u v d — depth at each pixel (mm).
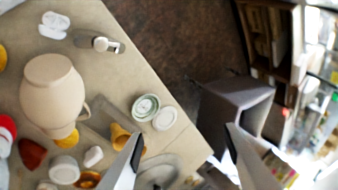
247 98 1379
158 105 546
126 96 492
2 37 242
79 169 504
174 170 793
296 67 1549
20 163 370
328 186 4040
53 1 282
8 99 301
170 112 608
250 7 1625
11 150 341
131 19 1260
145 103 529
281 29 1615
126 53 435
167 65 1642
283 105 2238
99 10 349
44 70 252
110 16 370
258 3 1383
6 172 284
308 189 7552
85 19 341
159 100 535
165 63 1619
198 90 2040
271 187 59
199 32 1673
